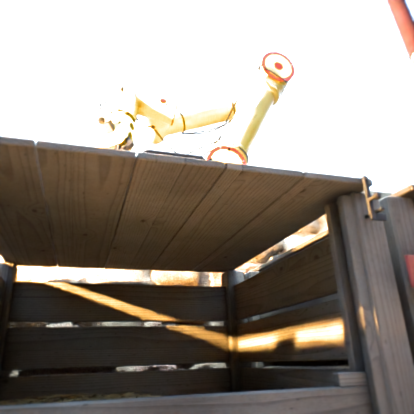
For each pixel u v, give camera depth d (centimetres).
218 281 159.4
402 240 78.7
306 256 97.8
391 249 79.6
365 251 75.1
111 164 66.3
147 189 76.2
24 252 114.9
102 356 124.2
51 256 120.0
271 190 78.6
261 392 62.3
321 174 74.8
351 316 74.6
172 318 134.8
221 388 131.2
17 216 87.6
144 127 126.6
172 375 128.2
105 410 55.1
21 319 121.3
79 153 62.5
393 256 78.9
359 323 70.8
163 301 136.0
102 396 79.1
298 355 97.9
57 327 123.5
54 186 73.6
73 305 127.1
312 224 181.7
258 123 118.1
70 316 125.7
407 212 81.8
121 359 125.5
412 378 68.3
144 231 100.3
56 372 131.2
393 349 69.2
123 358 125.8
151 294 135.6
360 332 70.4
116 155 63.8
